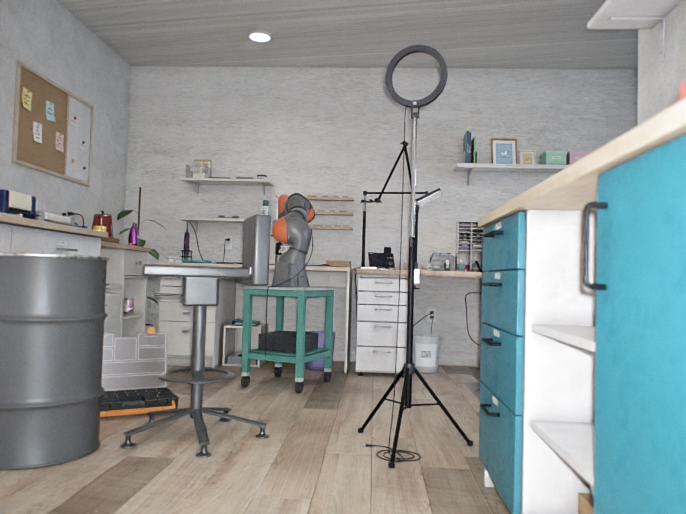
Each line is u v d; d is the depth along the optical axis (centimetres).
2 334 197.0
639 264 79.8
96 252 319.2
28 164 349.6
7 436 195.8
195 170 465.0
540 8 368.9
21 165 345.6
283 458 216.4
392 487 189.6
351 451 227.6
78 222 413.5
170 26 412.0
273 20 397.5
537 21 387.4
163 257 485.2
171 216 486.3
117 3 379.0
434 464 214.5
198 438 219.2
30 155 352.6
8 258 198.0
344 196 472.6
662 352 72.8
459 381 393.8
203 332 243.5
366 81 481.0
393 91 243.5
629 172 83.7
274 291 346.6
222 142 486.3
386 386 367.9
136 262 401.2
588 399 144.3
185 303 240.1
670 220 71.7
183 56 468.3
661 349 73.1
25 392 197.5
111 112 459.9
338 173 479.2
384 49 442.1
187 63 483.7
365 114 479.9
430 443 242.0
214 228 483.6
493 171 469.1
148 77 492.5
